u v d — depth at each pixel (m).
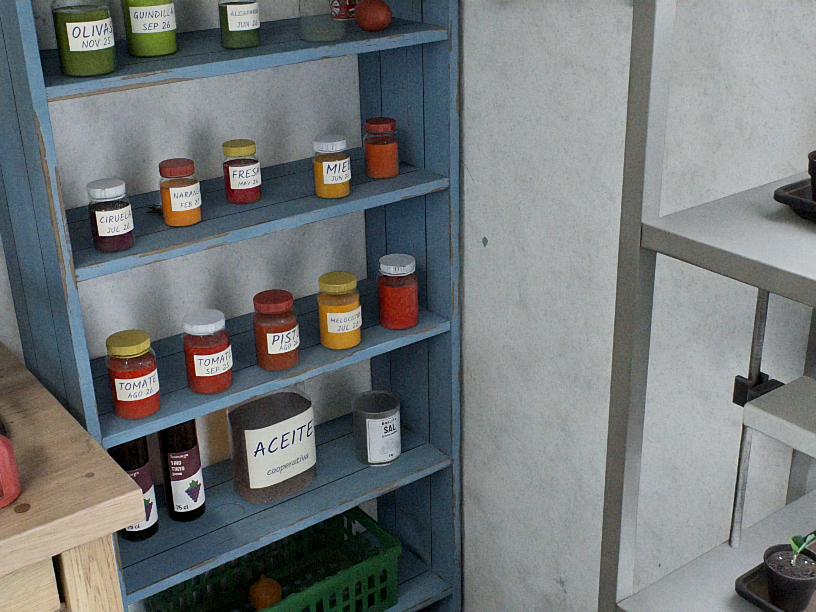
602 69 1.712
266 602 2.333
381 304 2.118
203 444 2.264
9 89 1.598
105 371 1.993
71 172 1.908
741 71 1.503
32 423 1.579
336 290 2.002
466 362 2.230
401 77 2.085
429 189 2.024
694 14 1.543
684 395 1.751
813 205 1.087
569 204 1.854
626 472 1.260
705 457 1.750
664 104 1.096
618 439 1.250
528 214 1.948
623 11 1.647
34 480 1.438
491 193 2.019
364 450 2.256
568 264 1.896
